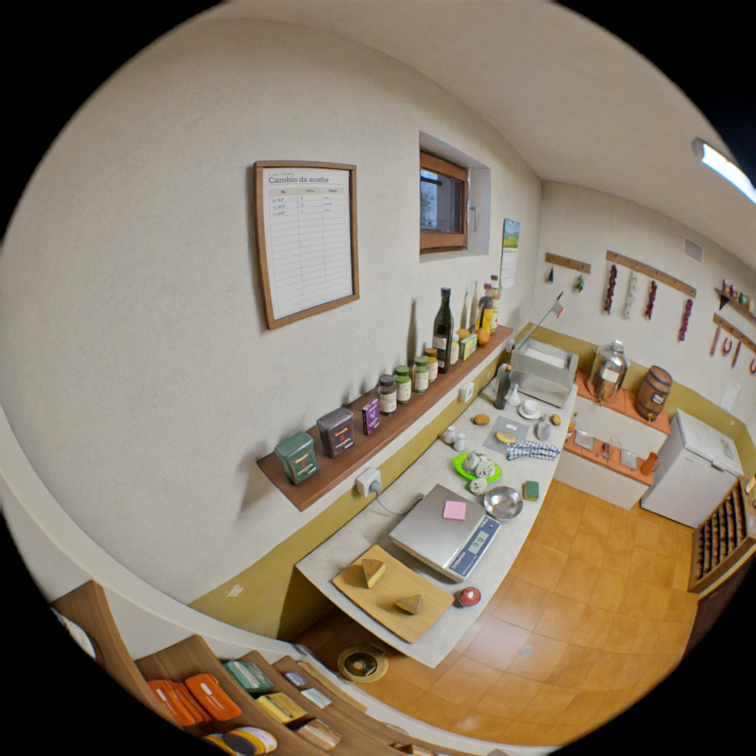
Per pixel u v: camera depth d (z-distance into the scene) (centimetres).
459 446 129.4
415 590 71.6
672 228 102.3
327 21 15.3
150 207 23.4
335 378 70.1
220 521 52.3
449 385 83.4
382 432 66.3
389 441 65.4
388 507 105.2
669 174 43.1
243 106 24.6
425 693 69.5
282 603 83.1
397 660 93.1
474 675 77.1
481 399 168.1
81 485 21.6
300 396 62.9
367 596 69.8
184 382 39.4
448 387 82.6
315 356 62.6
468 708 53.9
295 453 48.6
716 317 93.0
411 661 92.1
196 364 40.6
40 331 12.3
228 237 37.1
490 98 56.3
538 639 89.5
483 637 101.6
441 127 63.1
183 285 34.1
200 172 27.1
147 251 26.4
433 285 90.6
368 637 107.9
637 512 150.9
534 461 121.6
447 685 73.4
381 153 52.9
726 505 58.3
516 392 161.5
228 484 52.5
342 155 45.9
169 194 24.9
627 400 177.4
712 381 111.8
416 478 118.3
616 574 110.1
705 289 96.7
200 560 48.2
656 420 149.8
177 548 42.1
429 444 136.2
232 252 38.9
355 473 92.2
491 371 182.2
